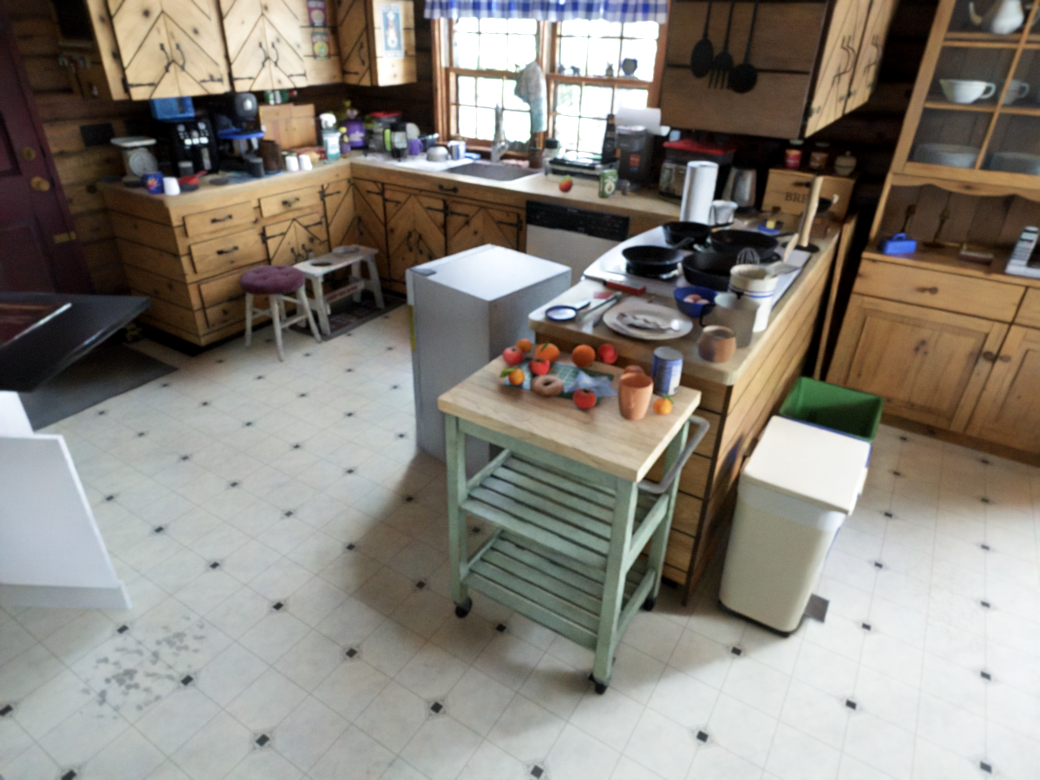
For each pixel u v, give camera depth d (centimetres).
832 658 202.9
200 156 356.8
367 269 443.5
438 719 182.5
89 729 177.7
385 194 406.9
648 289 223.3
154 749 173.3
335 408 325.6
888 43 293.9
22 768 168.2
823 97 180.9
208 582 224.4
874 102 304.5
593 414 164.5
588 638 183.3
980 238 301.5
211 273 353.8
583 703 187.7
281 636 205.6
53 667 194.2
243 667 195.6
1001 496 275.6
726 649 205.0
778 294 220.2
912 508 267.4
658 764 172.7
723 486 213.5
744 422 212.7
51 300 213.2
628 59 359.1
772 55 165.7
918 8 282.8
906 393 307.1
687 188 283.2
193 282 346.7
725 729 181.7
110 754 171.9
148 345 382.4
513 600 194.7
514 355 183.7
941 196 303.0
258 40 362.7
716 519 221.8
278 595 220.1
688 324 194.6
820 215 281.9
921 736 181.2
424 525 252.0
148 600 217.0
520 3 366.8
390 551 239.4
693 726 182.3
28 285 334.4
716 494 205.3
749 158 343.9
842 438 204.6
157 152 356.8
